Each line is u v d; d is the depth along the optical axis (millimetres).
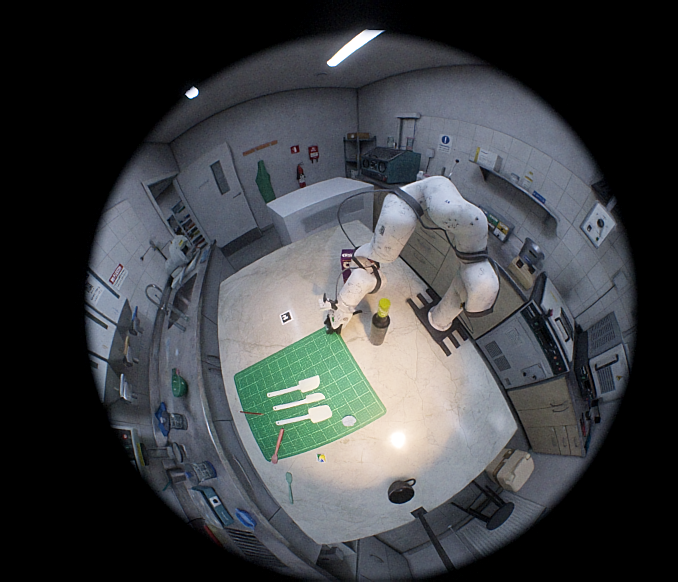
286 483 318
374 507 271
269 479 313
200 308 649
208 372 540
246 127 751
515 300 761
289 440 437
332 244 979
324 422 489
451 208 200
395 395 545
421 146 1165
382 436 462
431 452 406
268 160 1502
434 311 644
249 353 621
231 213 1719
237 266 2075
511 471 368
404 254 1798
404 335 668
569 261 435
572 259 396
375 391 555
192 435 256
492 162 572
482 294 304
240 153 1090
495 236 982
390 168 1254
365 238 1005
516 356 877
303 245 990
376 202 1702
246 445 390
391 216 283
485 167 642
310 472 368
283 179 1961
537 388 623
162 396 291
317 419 482
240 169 1328
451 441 419
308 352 632
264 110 642
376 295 773
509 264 747
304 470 370
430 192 238
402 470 375
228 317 718
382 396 545
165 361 415
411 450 422
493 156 522
